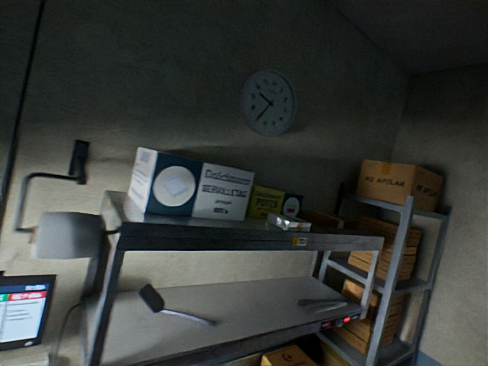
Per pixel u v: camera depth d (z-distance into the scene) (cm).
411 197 124.9
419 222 169.5
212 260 117.5
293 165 137.2
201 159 107.3
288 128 131.5
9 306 65.6
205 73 102.9
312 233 95.7
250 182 87.2
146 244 61.9
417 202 138.5
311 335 168.3
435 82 176.5
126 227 58.8
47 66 75.9
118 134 88.8
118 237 58.2
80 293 89.4
